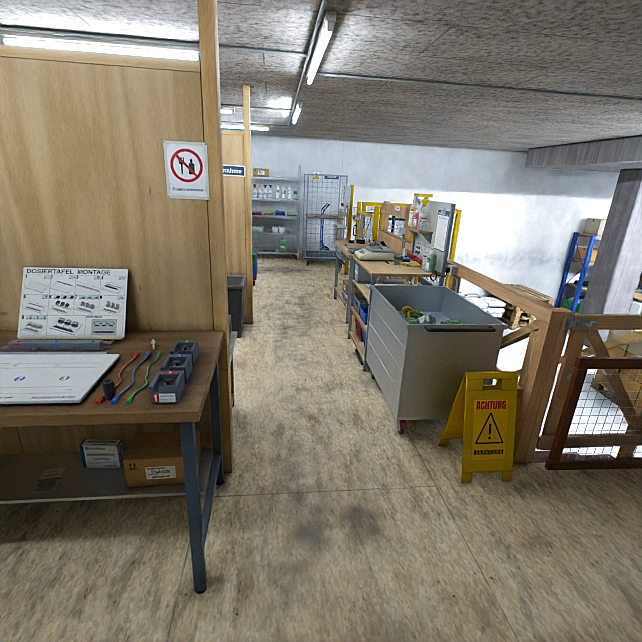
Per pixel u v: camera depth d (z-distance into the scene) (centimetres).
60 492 172.2
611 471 234.6
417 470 227.7
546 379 218.6
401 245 437.9
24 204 161.4
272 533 182.8
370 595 157.4
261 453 235.5
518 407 244.3
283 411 279.1
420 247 371.0
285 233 790.4
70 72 148.0
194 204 168.7
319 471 223.2
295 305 515.5
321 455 236.3
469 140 702.4
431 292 321.5
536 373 216.4
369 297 323.3
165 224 170.2
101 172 160.6
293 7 194.1
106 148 157.8
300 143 799.5
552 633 147.0
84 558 166.8
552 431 235.1
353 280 388.5
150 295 179.9
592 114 420.1
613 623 151.4
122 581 158.2
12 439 196.7
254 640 140.2
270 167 808.5
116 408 122.2
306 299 543.7
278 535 181.9
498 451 220.1
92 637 138.7
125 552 170.3
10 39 244.4
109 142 157.2
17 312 175.8
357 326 393.9
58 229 166.1
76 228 166.7
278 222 847.8
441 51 247.0
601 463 226.6
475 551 178.7
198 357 159.1
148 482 177.2
